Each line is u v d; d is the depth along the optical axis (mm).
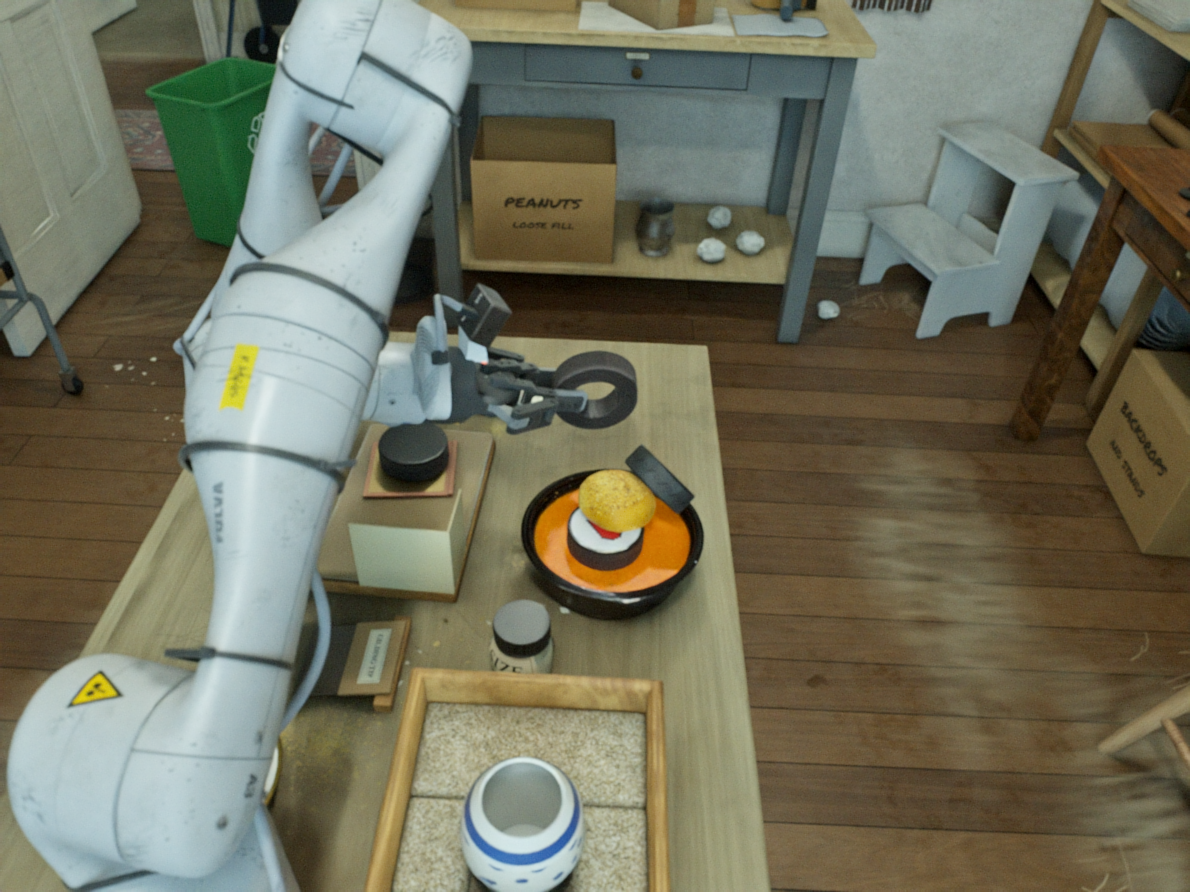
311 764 758
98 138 2849
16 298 2209
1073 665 1819
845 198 3002
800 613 1904
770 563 2011
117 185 2976
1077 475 2271
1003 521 2135
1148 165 1869
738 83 2226
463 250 2697
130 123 3850
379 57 525
